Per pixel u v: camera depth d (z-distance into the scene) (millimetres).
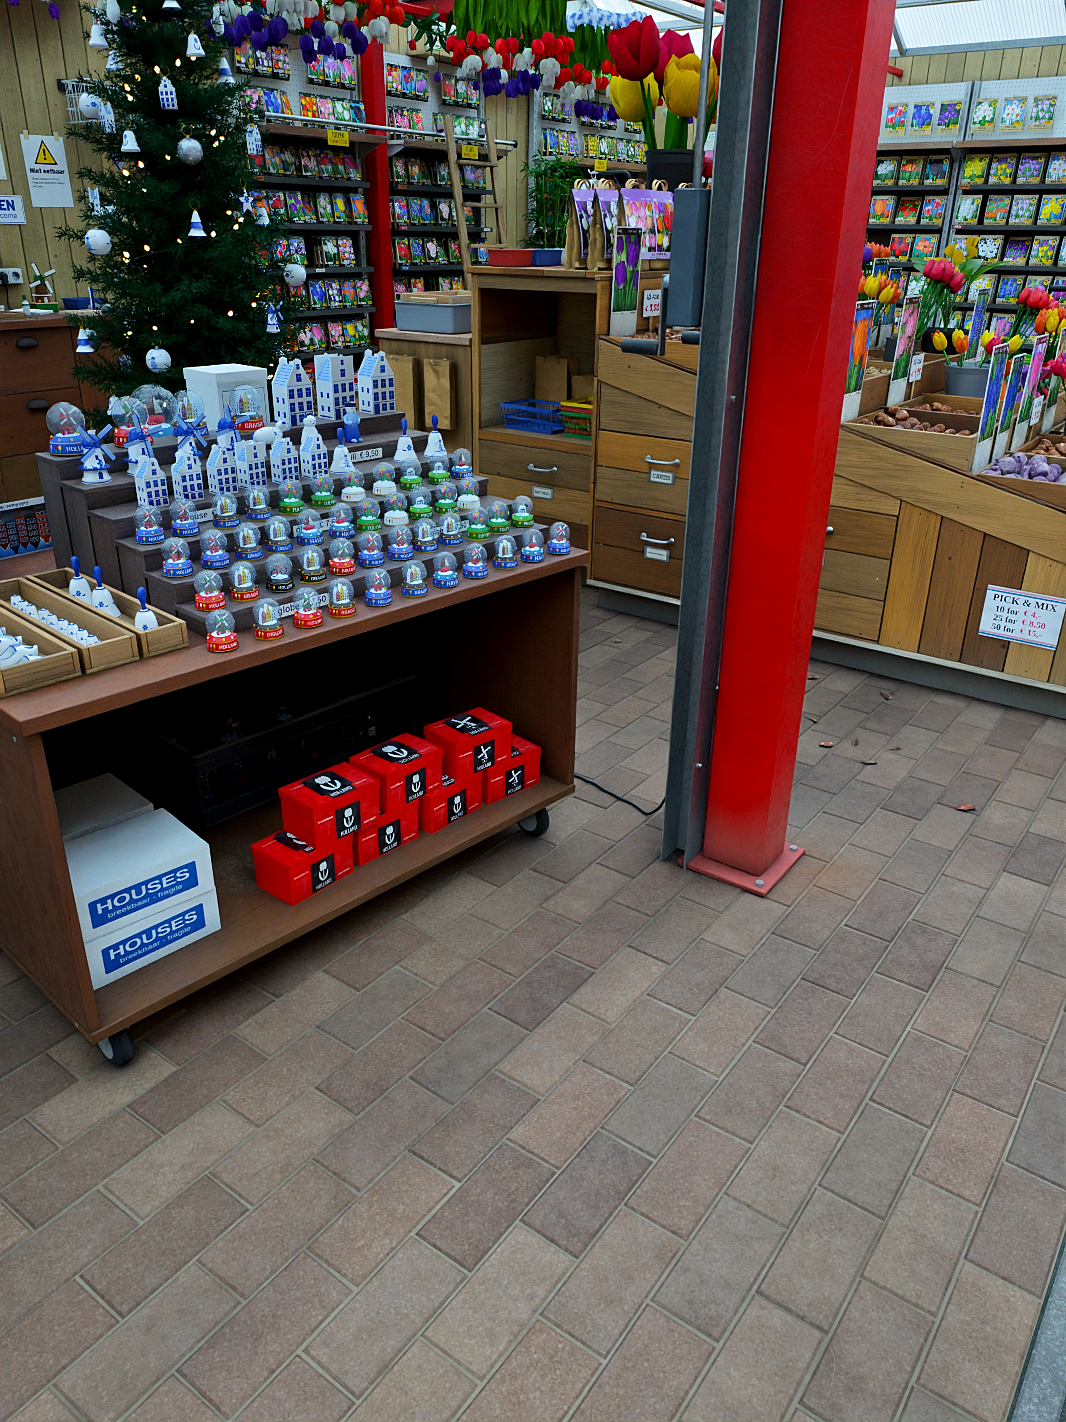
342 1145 1592
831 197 1708
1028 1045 1812
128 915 1700
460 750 2149
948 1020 1866
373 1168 1554
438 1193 1516
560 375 4222
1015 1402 1260
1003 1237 1462
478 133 6675
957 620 3078
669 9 6760
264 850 1920
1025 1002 1913
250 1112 1650
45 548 2078
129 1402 1240
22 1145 1584
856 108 1652
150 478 1794
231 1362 1285
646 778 2682
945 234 7469
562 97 5861
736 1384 1270
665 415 3419
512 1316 1345
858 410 3276
